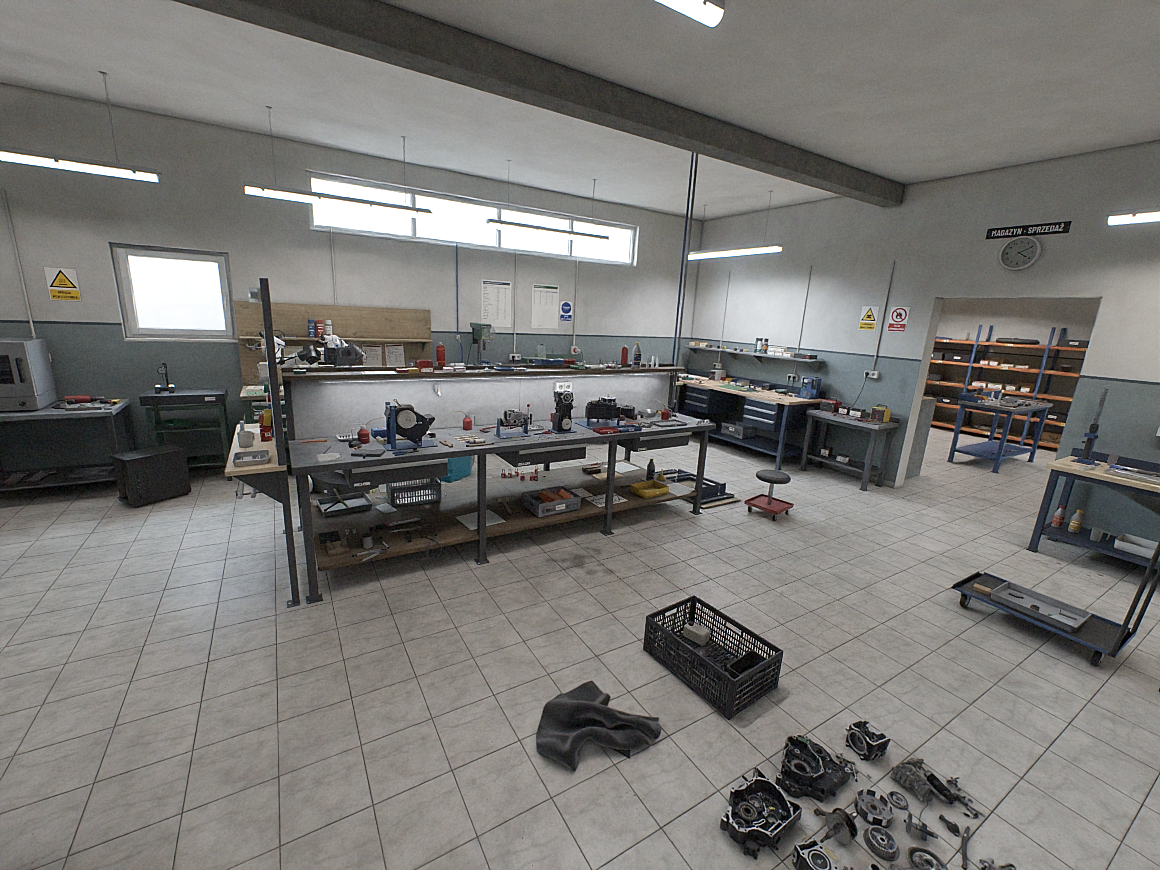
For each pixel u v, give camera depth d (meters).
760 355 6.963
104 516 4.072
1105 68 2.912
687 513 4.770
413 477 3.200
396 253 5.763
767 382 7.174
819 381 6.362
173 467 4.452
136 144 4.445
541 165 5.439
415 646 2.717
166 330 4.891
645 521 4.533
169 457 4.413
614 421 4.442
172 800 1.827
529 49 3.035
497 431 3.689
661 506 4.912
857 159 4.713
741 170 5.244
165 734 2.097
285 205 5.113
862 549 4.191
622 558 3.821
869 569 3.850
